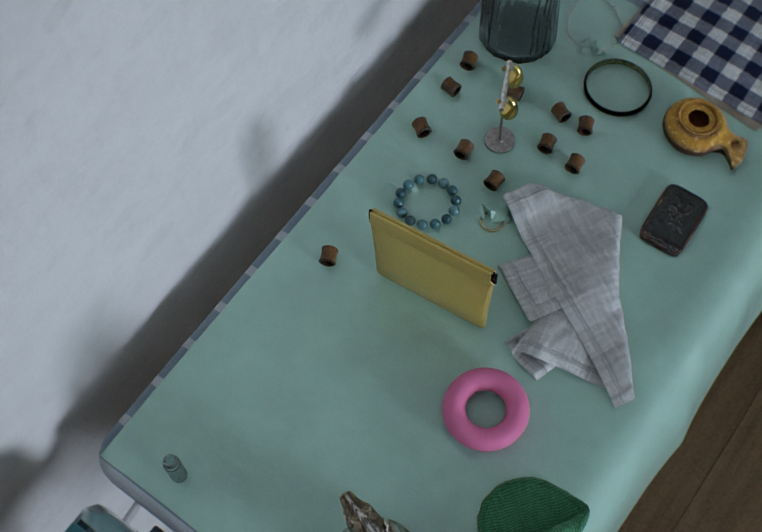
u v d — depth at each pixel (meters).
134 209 0.919
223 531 0.944
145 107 0.849
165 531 1.411
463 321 1.020
